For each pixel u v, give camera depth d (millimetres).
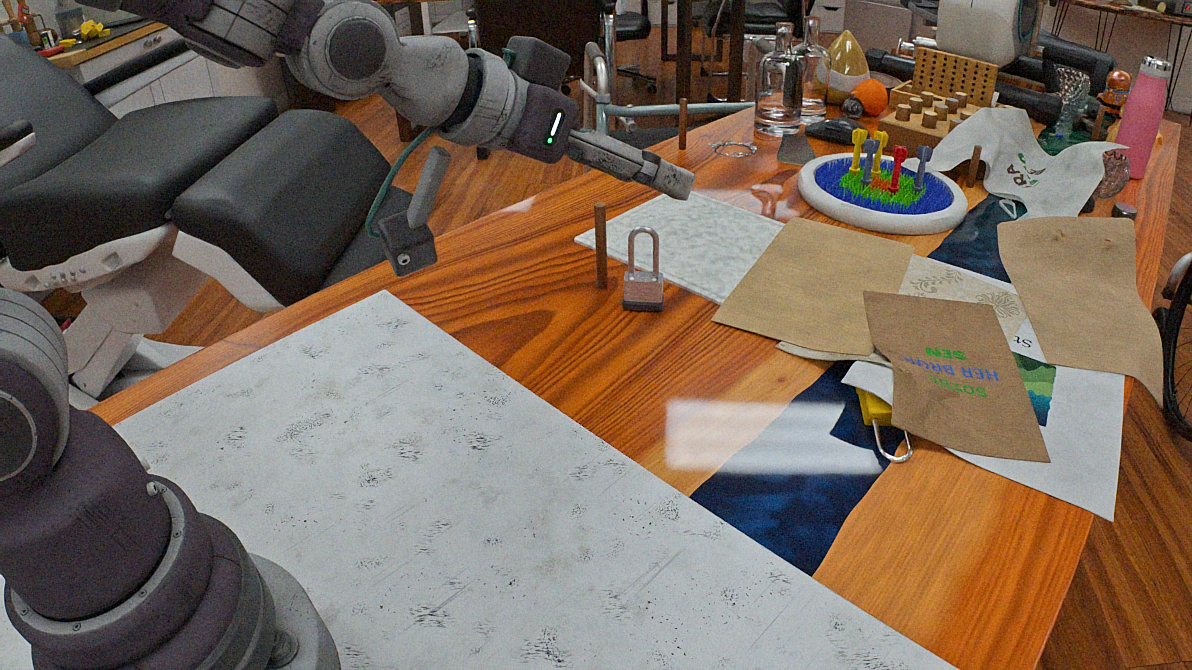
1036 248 787
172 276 1451
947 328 676
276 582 388
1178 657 1040
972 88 1242
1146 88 958
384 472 527
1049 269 772
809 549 469
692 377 631
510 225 894
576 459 536
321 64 246
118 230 1092
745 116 1249
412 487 514
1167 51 3999
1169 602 1141
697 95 3951
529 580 445
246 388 614
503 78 299
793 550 469
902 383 567
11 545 213
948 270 773
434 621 418
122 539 251
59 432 222
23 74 1311
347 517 489
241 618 302
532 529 480
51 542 221
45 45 1921
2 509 214
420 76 276
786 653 393
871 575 447
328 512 493
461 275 792
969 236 851
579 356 661
